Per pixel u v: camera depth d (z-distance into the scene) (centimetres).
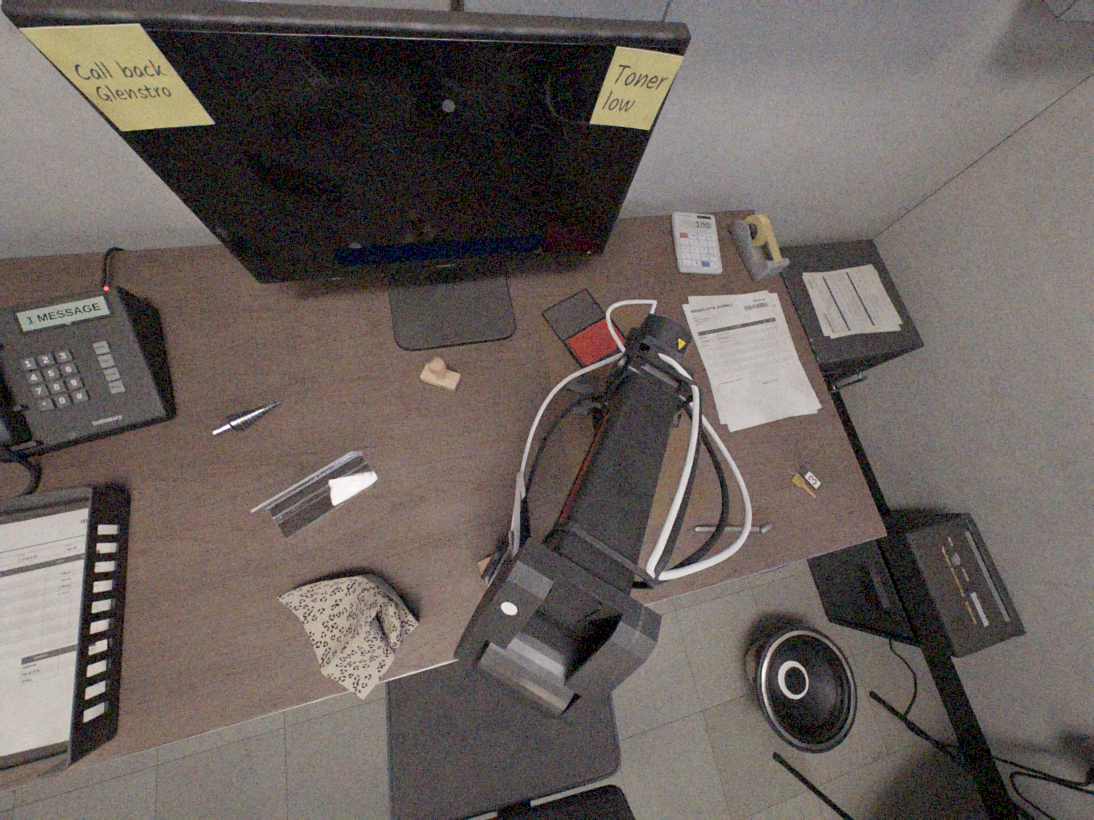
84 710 46.4
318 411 65.0
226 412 62.8
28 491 55.2
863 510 75.6
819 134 88.2
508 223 56.8
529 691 23.6
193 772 105.2
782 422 78.3
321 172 43.3
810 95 78.1
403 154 43.4
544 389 72.4
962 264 116.2
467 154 45.0
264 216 47.1
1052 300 99.9
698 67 68.0
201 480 59.5
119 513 55.1
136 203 69.7
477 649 23.5
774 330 84.2
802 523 72.8
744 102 76.4
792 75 73.2
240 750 107.9
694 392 34.2
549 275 79.6
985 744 130.5
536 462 50.7
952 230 117.1
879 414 147.0
